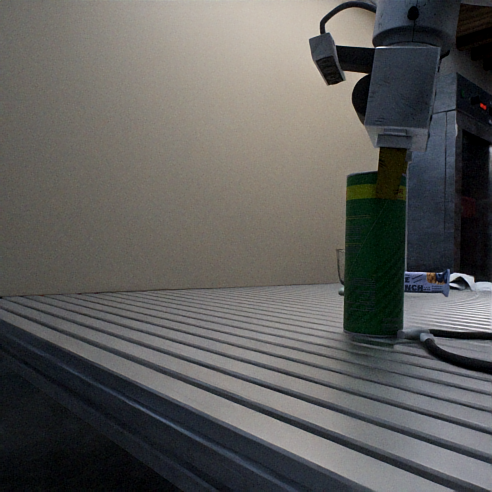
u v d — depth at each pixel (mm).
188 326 528
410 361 381
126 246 947
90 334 463
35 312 609
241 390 288
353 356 394
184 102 1043
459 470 187
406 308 775
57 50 853
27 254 818
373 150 1562
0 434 912
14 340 486
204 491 252
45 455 970
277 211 1247
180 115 1036
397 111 463
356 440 216
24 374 488
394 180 480
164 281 1008
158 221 998
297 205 1302
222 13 1118
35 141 827
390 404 277
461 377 334
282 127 1260
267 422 235
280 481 198
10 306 663
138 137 965
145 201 976
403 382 316
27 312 607
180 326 527
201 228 1075
